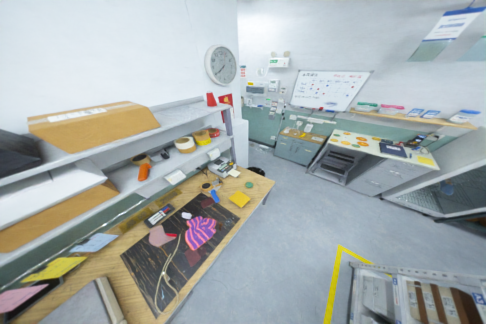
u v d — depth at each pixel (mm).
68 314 516
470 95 1037
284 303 1001
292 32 1350
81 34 424
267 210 1627
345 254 1246
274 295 1036
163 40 587
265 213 1595
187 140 829
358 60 1234
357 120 1581
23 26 352
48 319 506
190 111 703
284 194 1817
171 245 766
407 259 1206
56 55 409
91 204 498
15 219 376
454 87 1051
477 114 1081
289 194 1815
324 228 1441
